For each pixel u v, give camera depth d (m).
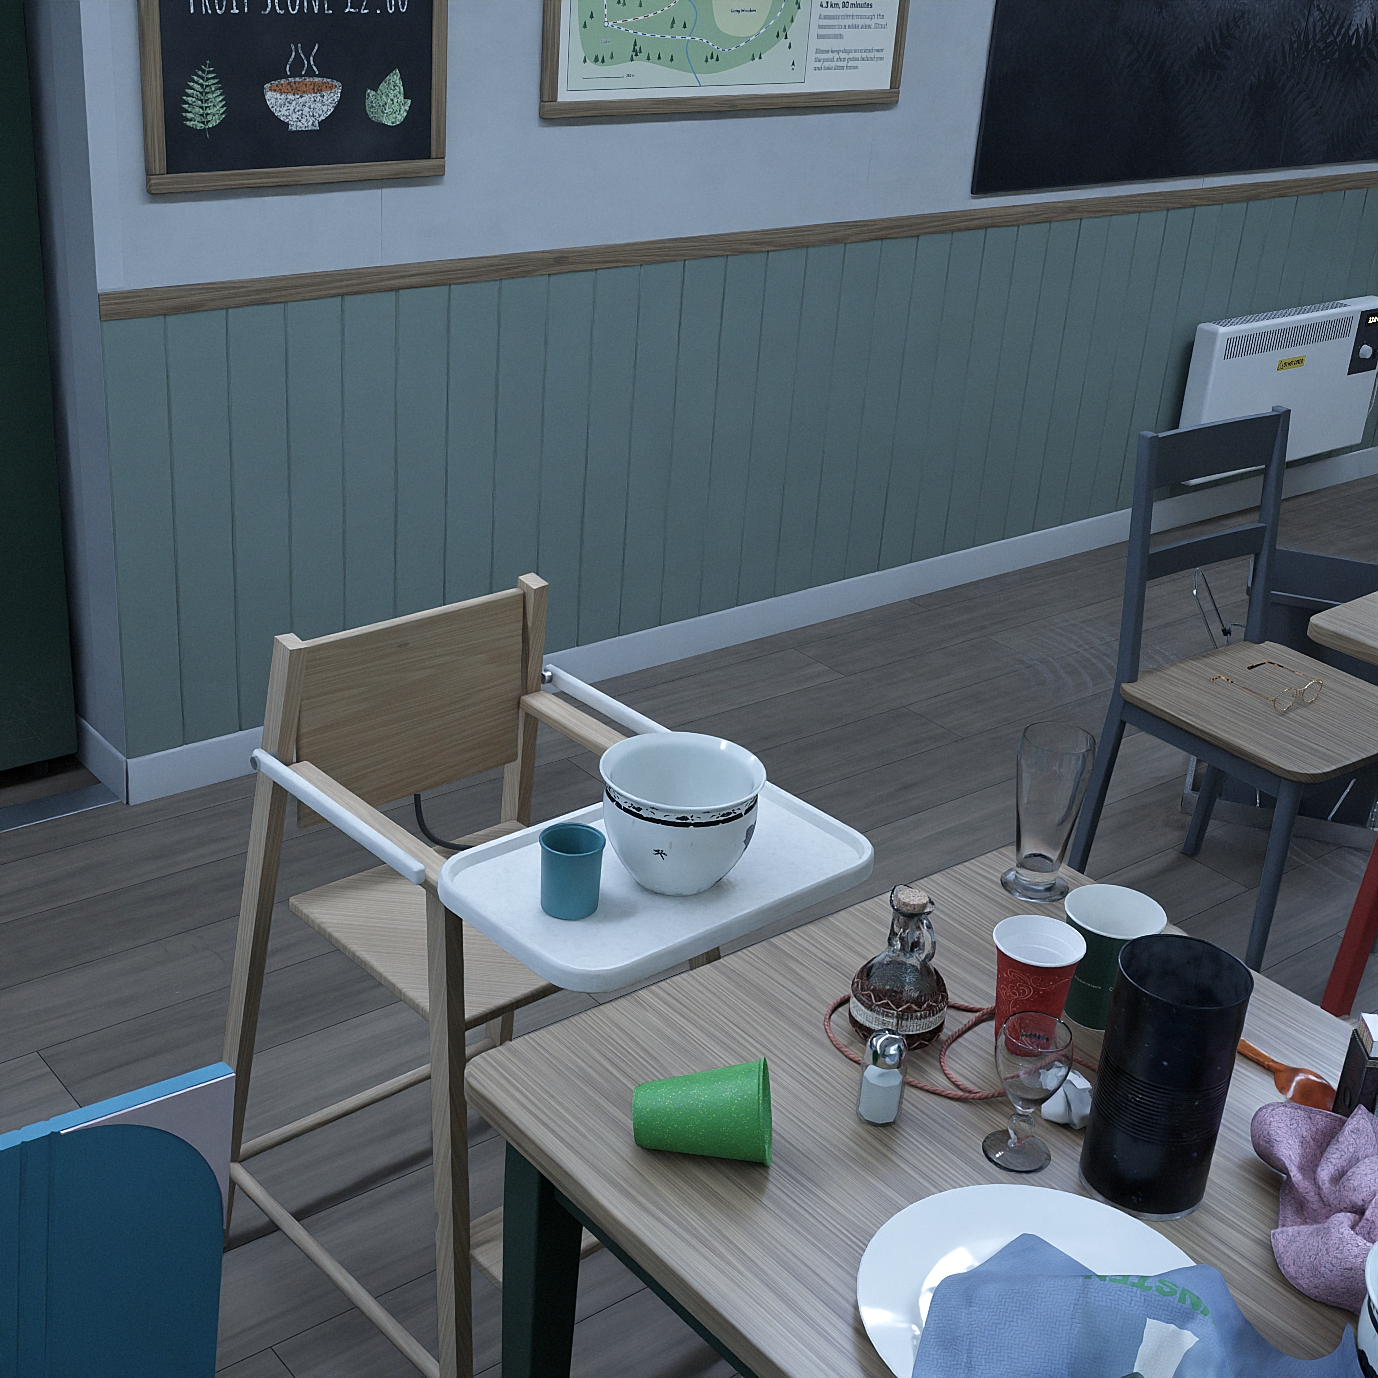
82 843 3.335
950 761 3.868
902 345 4.323
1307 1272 1.403
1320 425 5.385
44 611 3.382
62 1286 1.497
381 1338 2.320
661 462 3.986
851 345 4.217
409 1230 2.497
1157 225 4.752
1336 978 2.279
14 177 3.067
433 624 2.171
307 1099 2.731
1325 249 5.265
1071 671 4.331
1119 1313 1.280
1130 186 4.635
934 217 4.232
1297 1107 1.540
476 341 3.575
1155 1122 1.440
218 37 3.030
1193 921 3.358
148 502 3.266
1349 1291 1.385
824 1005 1.714
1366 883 2.235
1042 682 4.263
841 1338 1.339
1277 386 5.171
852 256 4.118
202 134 3.073
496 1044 2.642
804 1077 1.614
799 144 3.909
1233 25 4.638
